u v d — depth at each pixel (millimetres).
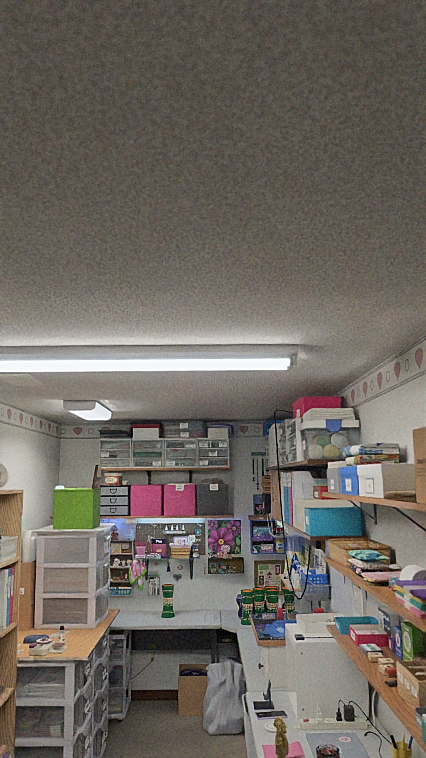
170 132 859
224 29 660
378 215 1139
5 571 2958
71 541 5064
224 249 1303
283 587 4637
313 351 2364
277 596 4513
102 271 1433
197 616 4744
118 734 4197
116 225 1174
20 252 1307
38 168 954
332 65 720
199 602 4989
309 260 1373
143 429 4951
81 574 3768
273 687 3098
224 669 4291
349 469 2351
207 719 4196
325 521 2877
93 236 1226
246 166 956
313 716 2673
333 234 1227
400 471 1940
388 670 1914
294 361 2221
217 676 4263
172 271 1439
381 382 2619
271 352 2227
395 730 2439
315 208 1107
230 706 4203
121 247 1286
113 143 886
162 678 4887
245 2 622
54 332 2021
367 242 1270
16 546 3122
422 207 1105
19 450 4072
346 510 2885
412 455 2230
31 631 3608
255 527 4978
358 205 1096
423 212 1126
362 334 2090
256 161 941
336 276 1484
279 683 3102
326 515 2881
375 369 2711
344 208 1108
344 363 2619
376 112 815
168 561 5043
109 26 654
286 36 671
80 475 5157
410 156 928
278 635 3213
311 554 4278
